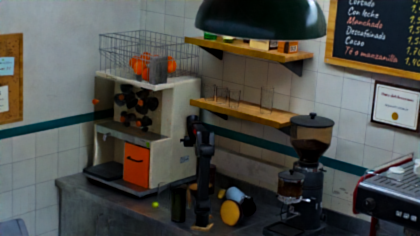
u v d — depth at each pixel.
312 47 4.032
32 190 4.438
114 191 4.405
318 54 4.015
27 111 4.307
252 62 4.291
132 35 4.769
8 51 4.124
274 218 4.158
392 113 3.781
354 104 3.925
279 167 4.224
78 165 4.654
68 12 4.377
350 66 3.870
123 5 4.667
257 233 3.954
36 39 4.255
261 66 4.256
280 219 4.150
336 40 3.909
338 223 4.074
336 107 3.994
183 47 4.595
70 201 4.529
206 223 3.954
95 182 4.526
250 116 4.039
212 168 4.409
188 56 4.581
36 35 4.249
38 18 4.237
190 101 4.288
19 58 4.182
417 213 3.216
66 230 4.593
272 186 4.331
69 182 4.502
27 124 4.325
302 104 4.123
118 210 4.230
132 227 4.225
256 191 4.389
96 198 4.332
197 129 3.978
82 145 4.646
